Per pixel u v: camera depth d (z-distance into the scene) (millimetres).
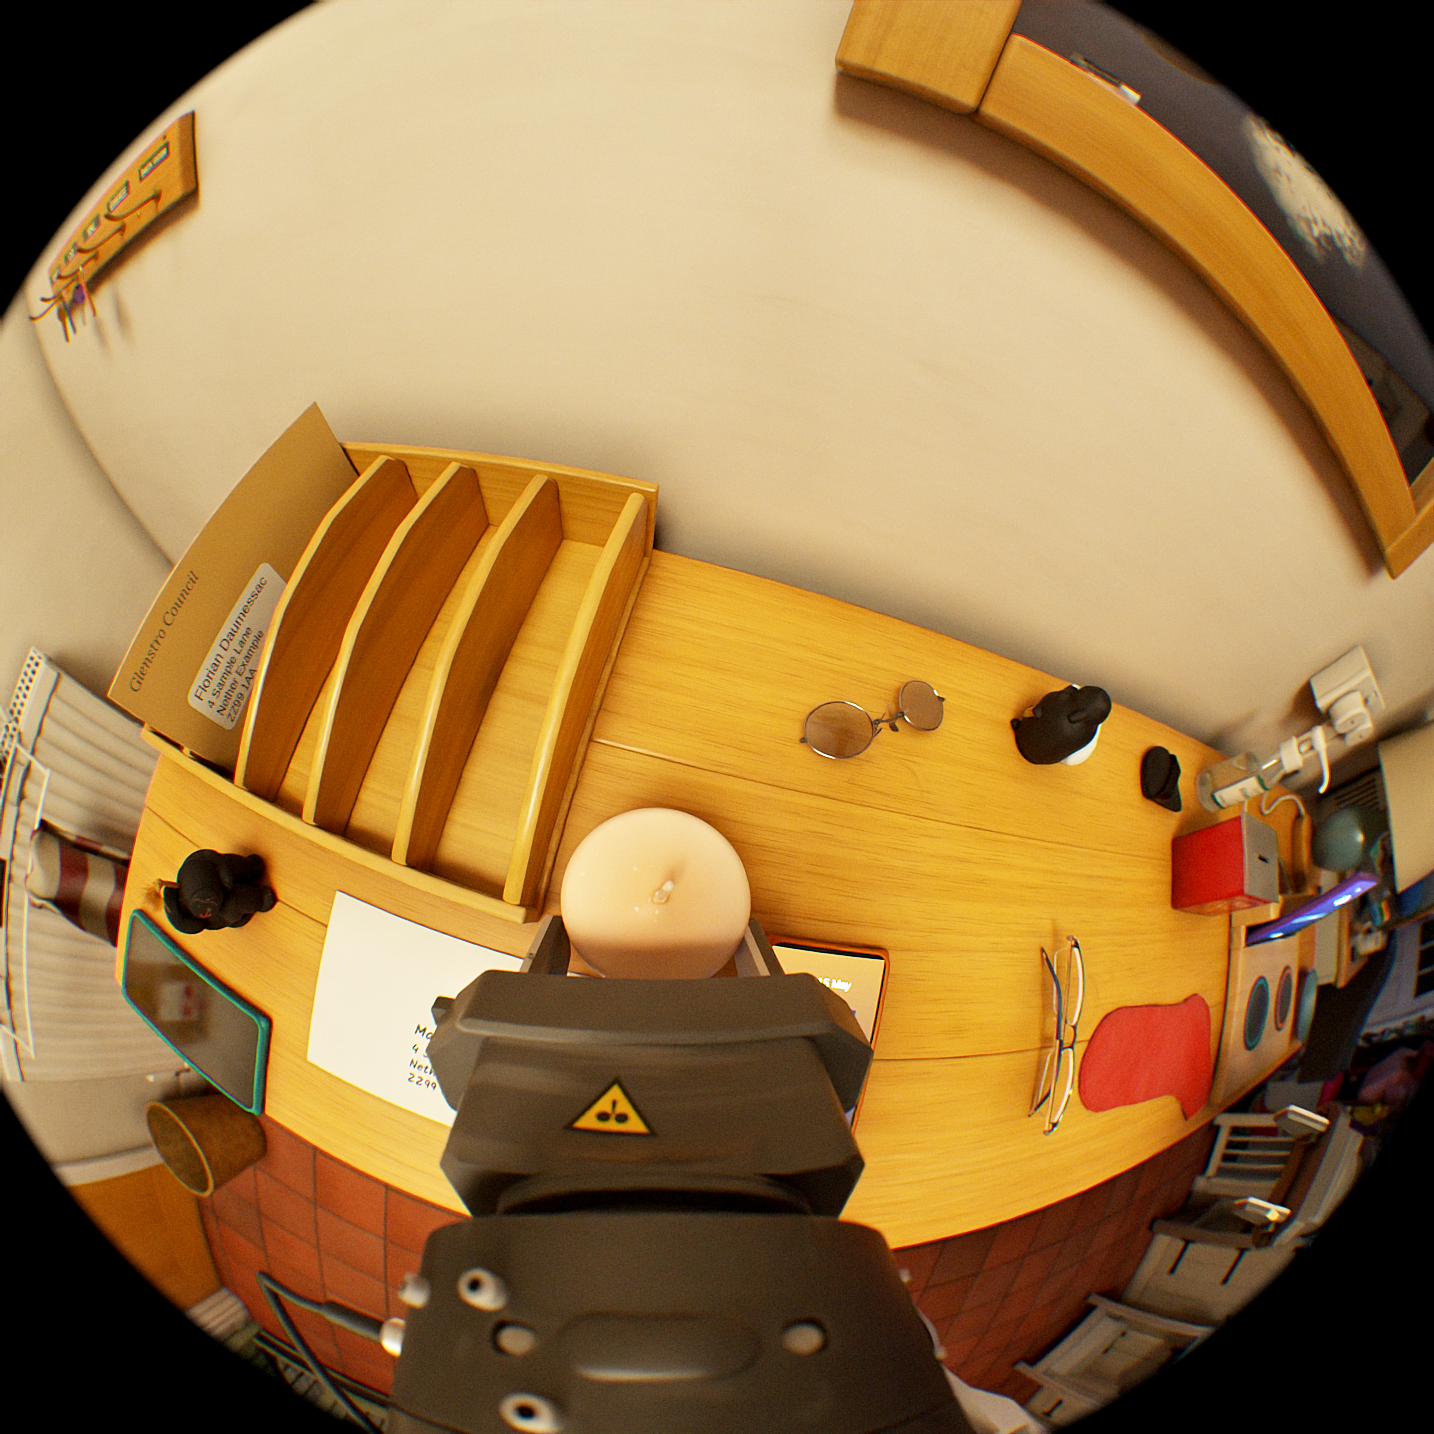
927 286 158
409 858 195
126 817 398
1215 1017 246
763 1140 70
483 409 266
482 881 226
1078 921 274
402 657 251
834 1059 104
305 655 224
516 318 206
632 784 269
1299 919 220
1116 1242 547
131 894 159
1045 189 91
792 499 301
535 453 299
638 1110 77
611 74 79
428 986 202
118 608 401
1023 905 274
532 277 182
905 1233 169
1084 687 274
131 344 131
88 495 262
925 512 283
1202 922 289
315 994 182
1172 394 147
